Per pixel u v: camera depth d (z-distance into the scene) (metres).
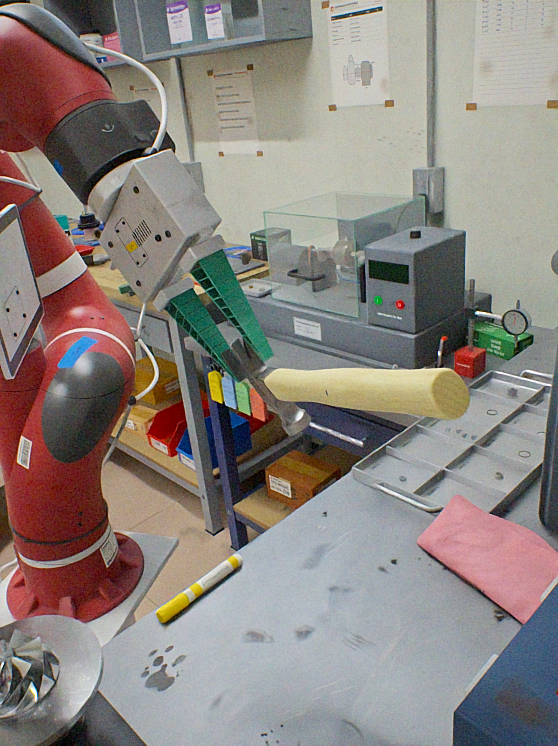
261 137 2.245
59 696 0.545
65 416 0.823
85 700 0.538
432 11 1.633
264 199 2.347
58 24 0.561
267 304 1.845
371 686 0.667
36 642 0.563
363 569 0.824
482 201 1.738
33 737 0.512
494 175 1.687
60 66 0.545
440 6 1.629
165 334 2.061
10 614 0.951
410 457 1.019
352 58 1.866
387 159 1.906
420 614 0.748
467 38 1.609
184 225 0.519
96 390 0.836
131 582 0.973
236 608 0.785
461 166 1.745
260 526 2.073
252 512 2.102
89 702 0.543
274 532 0.909
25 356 0.822
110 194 0.548
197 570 2.170
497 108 1.618
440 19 1.641
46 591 0.930
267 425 2.618
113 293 2.147
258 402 1.779
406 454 1.023
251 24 2.082
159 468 2.467
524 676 0.436
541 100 1.535
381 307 1.553
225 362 0.595
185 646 0.739
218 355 0.594
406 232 1.597
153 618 0.784
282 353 1.747
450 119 1.719
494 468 0.988
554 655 0.449
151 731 0.646
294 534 0.900
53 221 0.964
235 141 2.345
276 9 1.819
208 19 1.977
